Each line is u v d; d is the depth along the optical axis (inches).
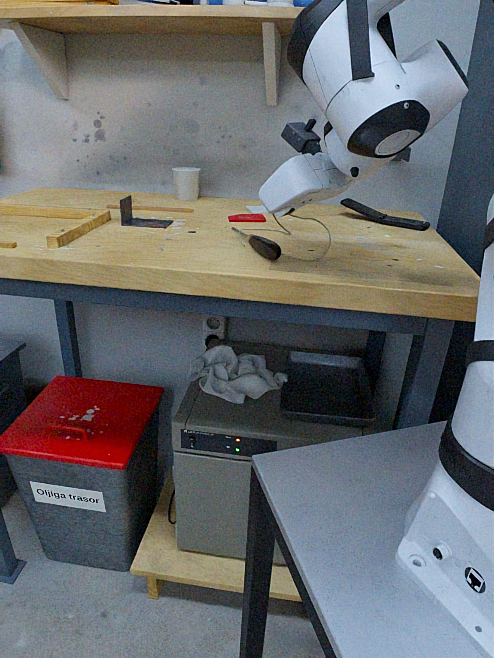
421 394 29.74
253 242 30.21
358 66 18.22
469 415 15.79
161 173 47.80
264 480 21.96
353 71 18.37
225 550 42.86
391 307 25.86
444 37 39.11
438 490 17.02
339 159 23.84
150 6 33.18
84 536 44.79
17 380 53.74
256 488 23.24
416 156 43.68
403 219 40.13
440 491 16.94
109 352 58.32
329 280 26.06
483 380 15.02
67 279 27.98
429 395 29.69
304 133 26.11
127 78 44.24
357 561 18.08
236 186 47.33
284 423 37.67
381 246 33.20
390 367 53.70
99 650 39.86
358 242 33.89
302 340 53.80
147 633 41.55
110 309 55.62
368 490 21.61
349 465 23.12
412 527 18.23
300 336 53.62
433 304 25.44
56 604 43.50
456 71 19.35
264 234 34.71
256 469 22.93
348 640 15.21
